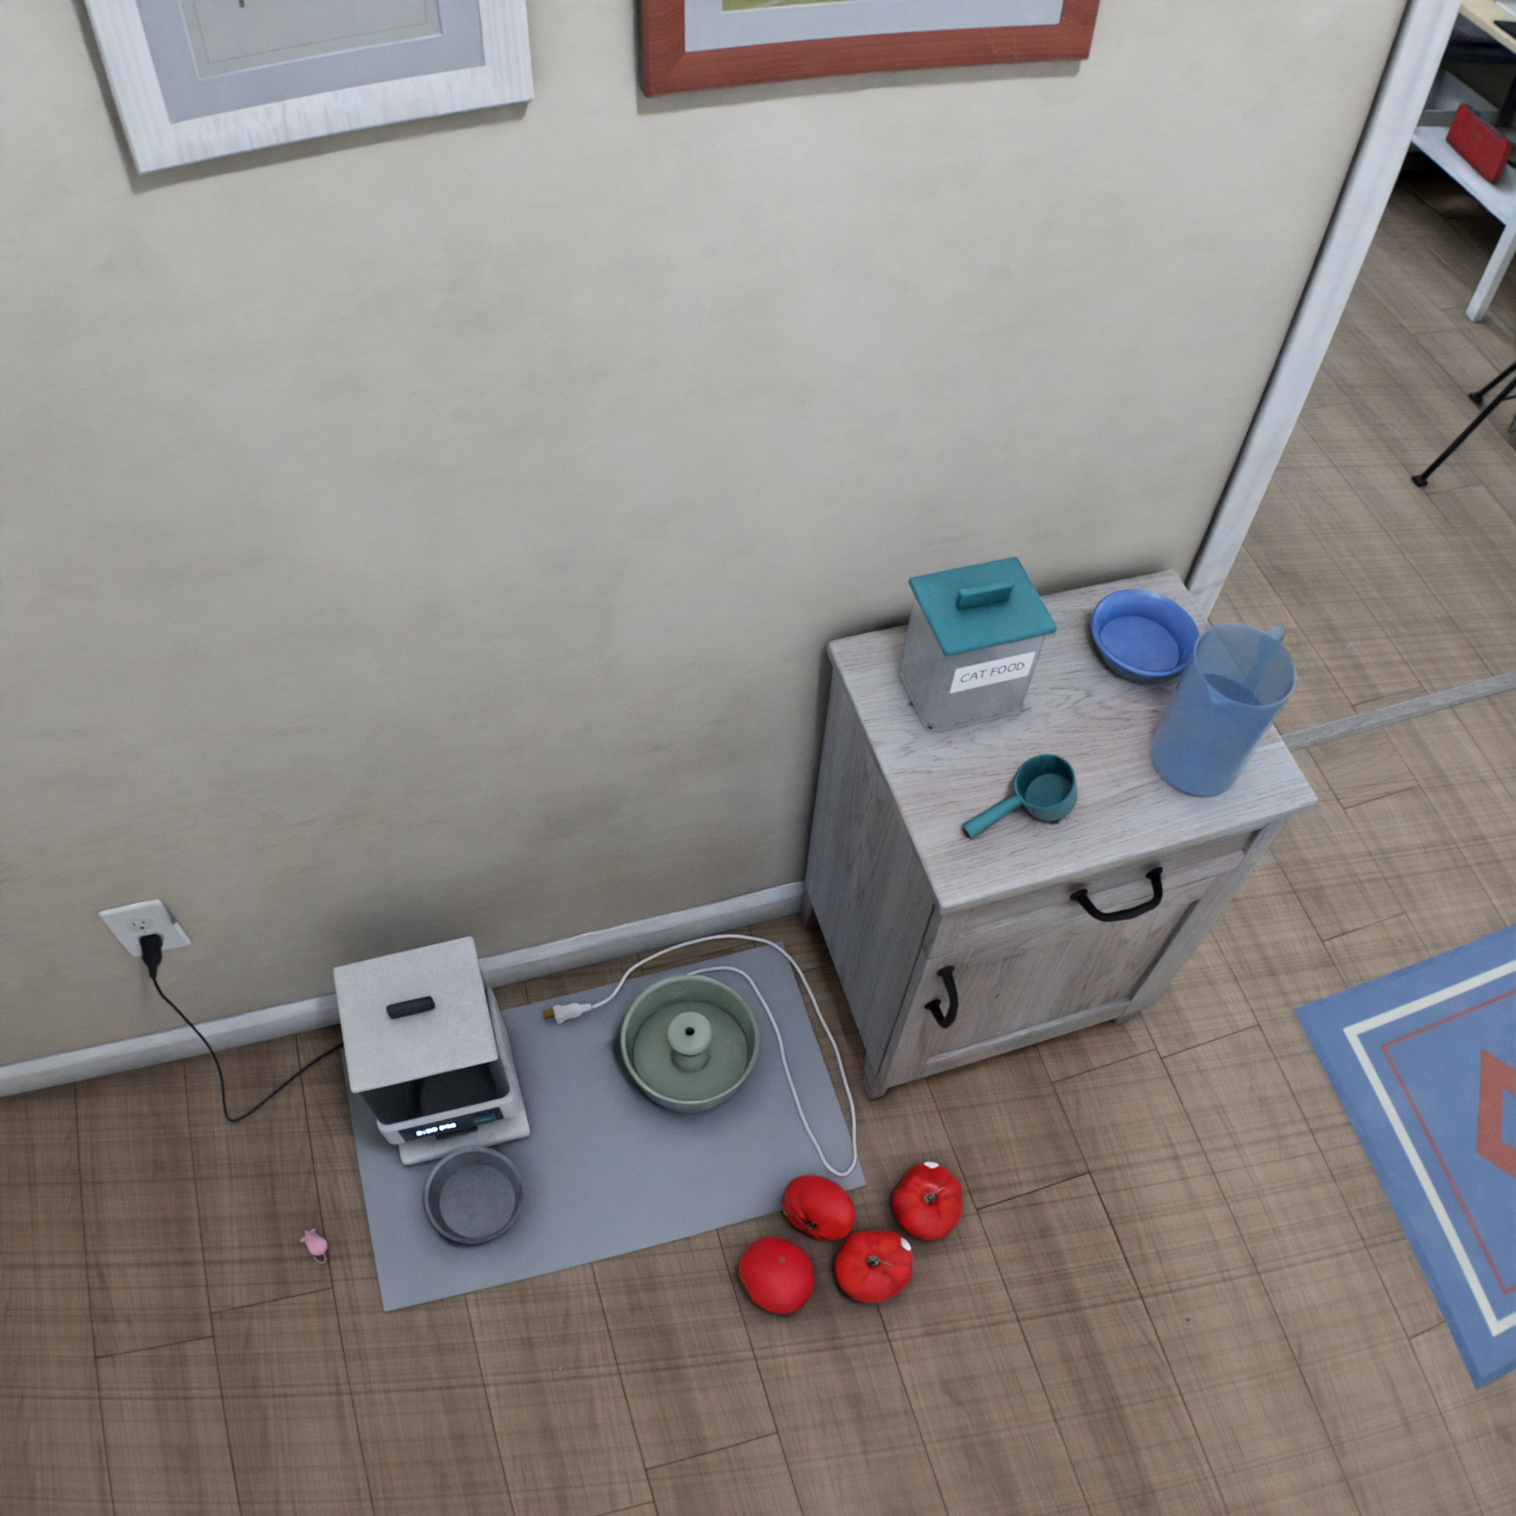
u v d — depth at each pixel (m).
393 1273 1.661
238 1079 1.821
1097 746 1.362
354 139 0.832
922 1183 1.688
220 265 0.878
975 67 0.916
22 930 1.474
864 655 1.431
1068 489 1.367
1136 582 1.504
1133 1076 1.846
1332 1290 1.647
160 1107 1.790
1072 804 1.283
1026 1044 1.761
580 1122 1.797
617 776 1.572
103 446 0.971
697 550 1.283
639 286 1.006
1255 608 2.395
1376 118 1.028
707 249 0.995
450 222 0.909
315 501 1.088
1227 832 1.314
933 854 1.282
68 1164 1.730
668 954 1.959
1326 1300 1.639
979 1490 1.506
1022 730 1.373
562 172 0.902
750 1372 1.598
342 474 1.073
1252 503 1.466
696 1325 1.634
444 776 1.470
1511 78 3.160
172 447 0.994
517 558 1.220
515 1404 1.567
